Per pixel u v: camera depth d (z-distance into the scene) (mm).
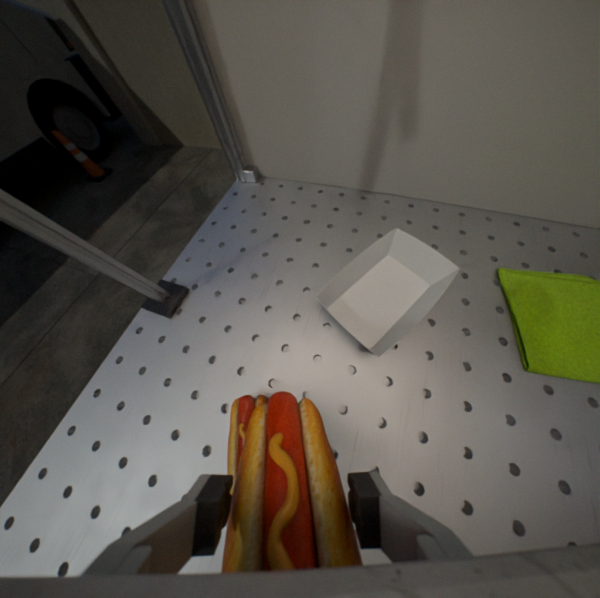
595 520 170
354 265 277
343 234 351
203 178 2006
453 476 194
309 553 62
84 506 204
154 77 1784
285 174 426
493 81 221
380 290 295
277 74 278
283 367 256
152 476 217
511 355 241
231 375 257
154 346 282
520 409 214
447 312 273
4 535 196
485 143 272
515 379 228
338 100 284
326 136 333
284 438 89
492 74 216
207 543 63
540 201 312
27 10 1587
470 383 231
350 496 81
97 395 262
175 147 2373
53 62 1785
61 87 2022
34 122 1772
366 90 264
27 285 1531
